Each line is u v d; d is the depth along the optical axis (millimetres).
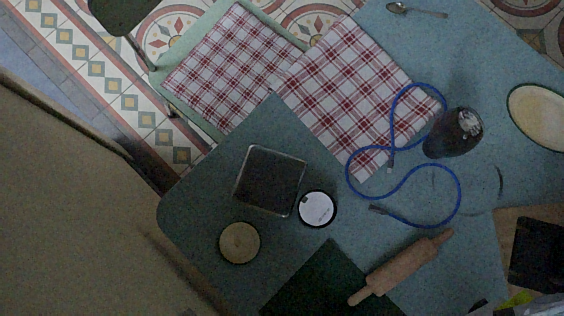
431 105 862
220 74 1190
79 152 963
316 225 751
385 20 921
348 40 903
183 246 825
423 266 815
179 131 1662
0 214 404
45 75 1713
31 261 380
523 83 889
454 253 819
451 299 802
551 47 1726
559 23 1748
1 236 372
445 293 804
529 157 857
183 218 836
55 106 1089
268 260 819
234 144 866
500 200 840
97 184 850
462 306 799
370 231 829
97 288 449
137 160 1640
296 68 888
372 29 916
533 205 821
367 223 832
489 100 882
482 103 881
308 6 1770
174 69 1211
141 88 1700
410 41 910
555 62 1713
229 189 847
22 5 1778
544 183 846
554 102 873
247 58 1199
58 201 572
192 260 819
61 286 388
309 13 1763
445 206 838
